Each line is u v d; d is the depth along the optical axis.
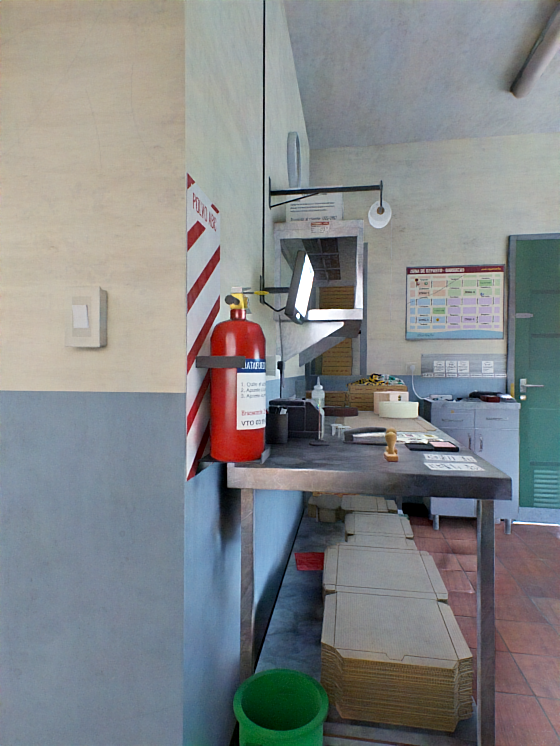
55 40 0.965
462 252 3.568
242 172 1.420
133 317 0.946
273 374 1.805
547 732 1.503
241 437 0.984
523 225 3.503
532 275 3.452
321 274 2.859
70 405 0.969
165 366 0.938
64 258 0.967
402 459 1.284
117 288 0.951
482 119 3.290
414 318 3.618
